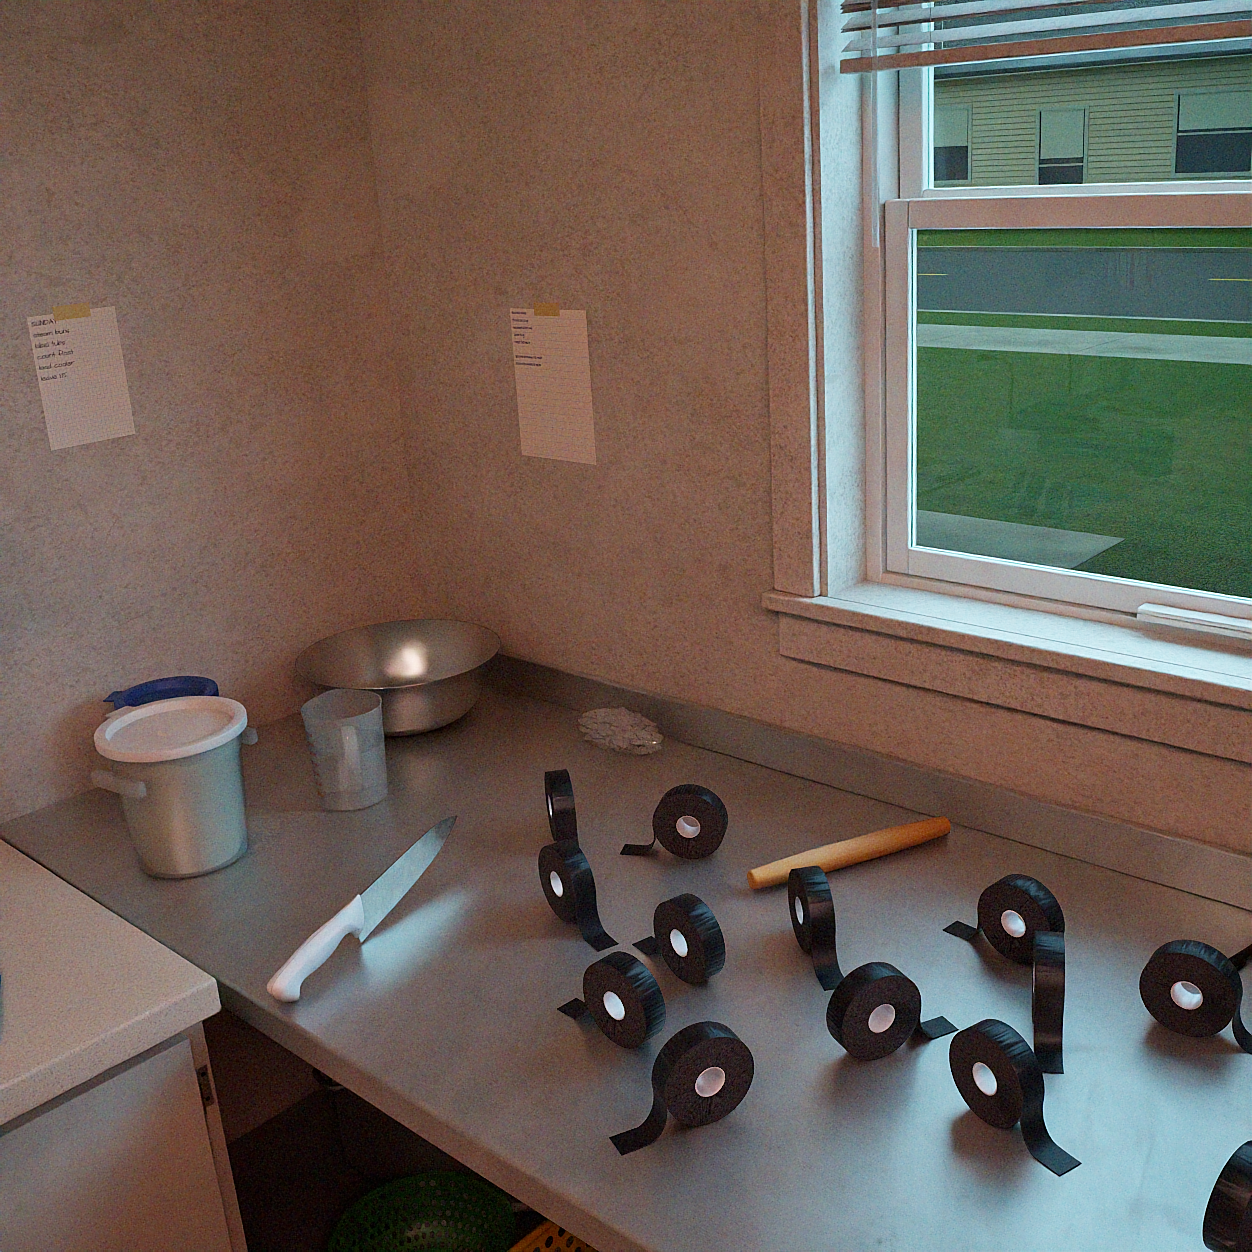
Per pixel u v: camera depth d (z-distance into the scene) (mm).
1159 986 1224
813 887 1362
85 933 1422
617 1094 1196
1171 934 1381
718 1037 1130
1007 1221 1023
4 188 1660
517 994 1352
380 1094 1241
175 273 1847
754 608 1782
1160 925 1398
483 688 2164
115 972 1347
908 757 1679
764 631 1782
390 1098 1230
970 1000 1297
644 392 1809
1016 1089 1088
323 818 1753
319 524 2092
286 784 1859
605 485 1905
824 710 1749
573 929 1463
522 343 1938
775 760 1807
